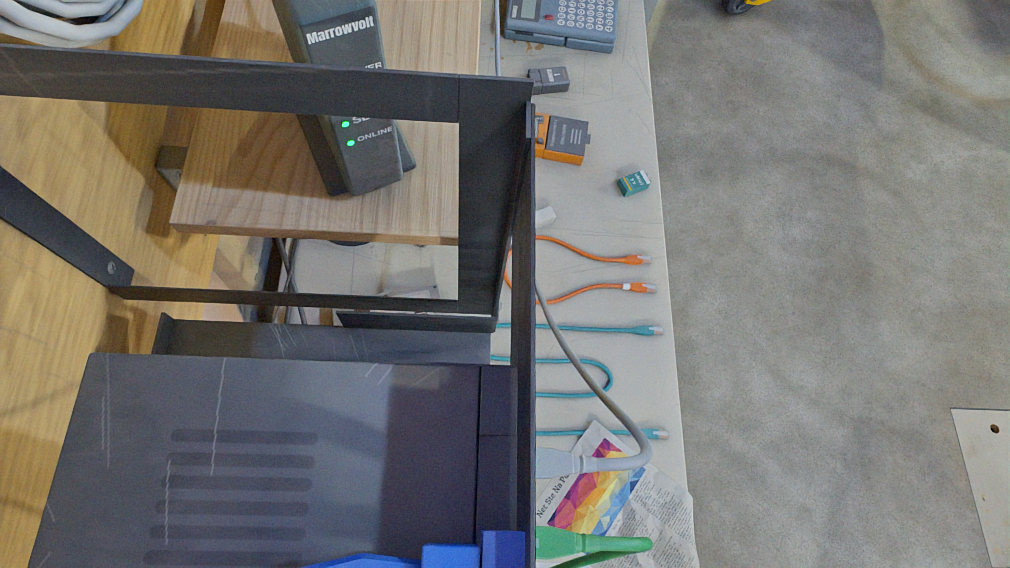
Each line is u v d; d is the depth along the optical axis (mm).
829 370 1645
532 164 236
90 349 447
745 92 1989
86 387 236
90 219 440
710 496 1499
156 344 445
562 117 937
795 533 1480
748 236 1785
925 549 1488
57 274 408
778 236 1793
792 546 1469
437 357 472
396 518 226
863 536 1489
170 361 242
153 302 534
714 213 1807
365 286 838
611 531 741
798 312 1704
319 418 238
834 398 1617
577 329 831
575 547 246
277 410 238
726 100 1971
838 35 2114
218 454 230
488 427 241
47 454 406
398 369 247
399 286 842
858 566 1462
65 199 412
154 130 523
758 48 2066
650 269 879
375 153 454
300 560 218
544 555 243
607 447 777
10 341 368
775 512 1496
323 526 223
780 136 1932
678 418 799
